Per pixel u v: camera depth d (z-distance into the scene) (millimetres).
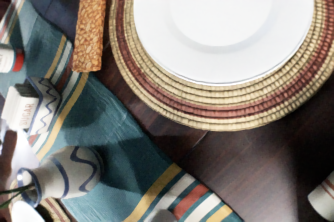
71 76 302
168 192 246
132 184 267
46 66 329
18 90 260
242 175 213
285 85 189
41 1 339
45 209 349
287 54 171
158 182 251
